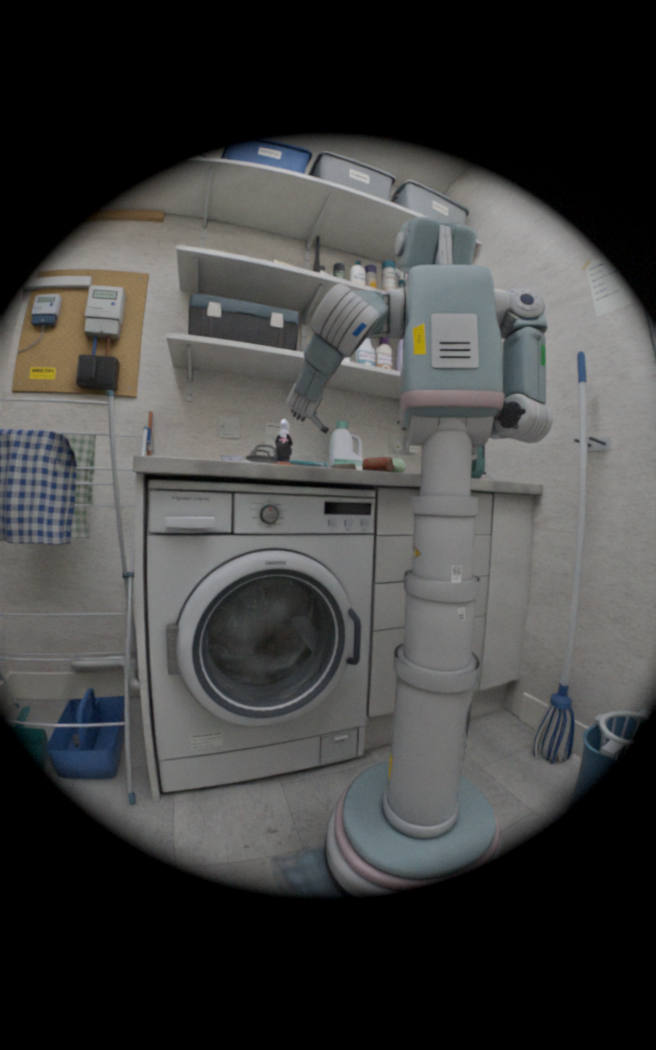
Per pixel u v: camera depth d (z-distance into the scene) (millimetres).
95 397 1179
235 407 1364
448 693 552
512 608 1165
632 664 822
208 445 1334
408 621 608
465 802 648
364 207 1206
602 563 939
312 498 884
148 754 757
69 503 765
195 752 807
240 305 1124
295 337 1199
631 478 859
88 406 1172
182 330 1275
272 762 884
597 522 959
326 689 875
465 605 561
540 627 1138
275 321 1163
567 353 1036
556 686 1056
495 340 534
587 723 928
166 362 1262
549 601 1110
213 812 755
